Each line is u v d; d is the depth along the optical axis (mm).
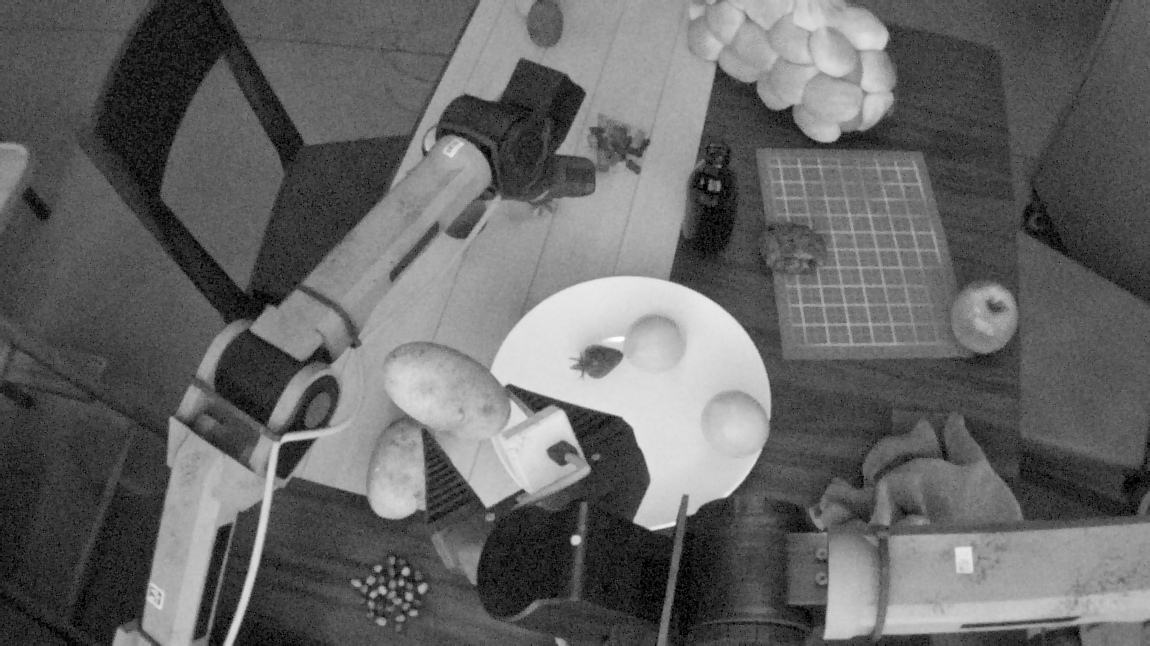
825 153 1102
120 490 1696
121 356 1862
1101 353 1269
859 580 388
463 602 833
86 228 2059
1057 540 383
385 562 855
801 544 403
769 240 1003
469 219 1016
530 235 1050
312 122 2199
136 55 1135
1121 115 1465
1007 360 945
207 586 592
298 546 864
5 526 1652
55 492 1694
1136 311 1306
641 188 1081
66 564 1611
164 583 585
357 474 902
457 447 915
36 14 2569
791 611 389
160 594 587
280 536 870
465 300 1006
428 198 678
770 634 384
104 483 1704
